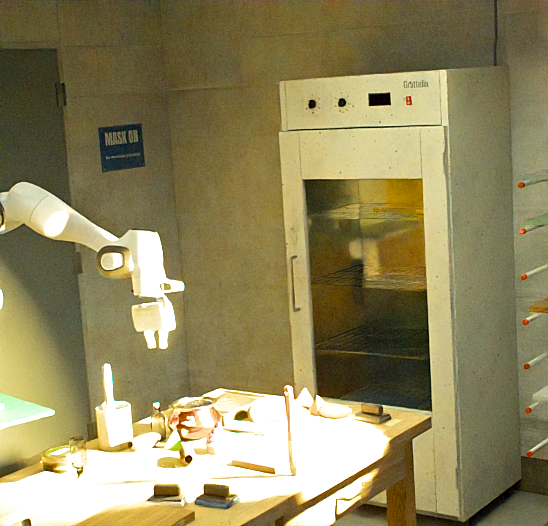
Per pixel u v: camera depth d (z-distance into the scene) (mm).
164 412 3450
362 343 4973
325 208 5036
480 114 4575
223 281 5837
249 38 5497
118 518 2568
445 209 4392
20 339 5122
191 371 6063
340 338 5181
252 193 5640
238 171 5666
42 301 5218
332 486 2843
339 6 5188
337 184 4672
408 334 5225
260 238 5658
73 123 5328
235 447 3076
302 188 4755
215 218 5799
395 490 3239
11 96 5025
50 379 5279
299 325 4877
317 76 5315
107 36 5485
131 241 3112
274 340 5714
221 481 2822
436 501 4637
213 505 2652
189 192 5867
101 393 5551
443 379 4521
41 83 5161
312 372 4879
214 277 5867
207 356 5982
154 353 5849
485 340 4702
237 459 2924
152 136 5769
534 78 4724
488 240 4685
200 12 5636
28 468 3020
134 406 5745
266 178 5577
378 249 5240
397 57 5064
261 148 5564
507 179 4806
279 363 5720
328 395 5120
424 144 4397
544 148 4749
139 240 3102
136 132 5665
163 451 3082
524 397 4988
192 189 5852
